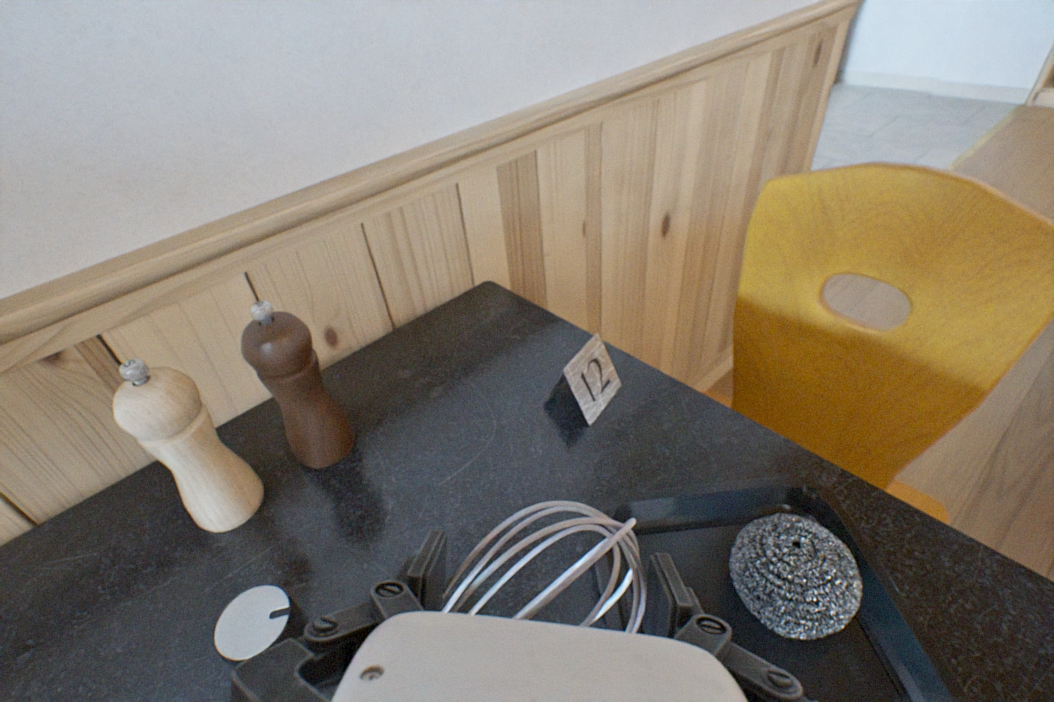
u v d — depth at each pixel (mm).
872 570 338
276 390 422
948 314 586
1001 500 1189
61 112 405
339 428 470
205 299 518
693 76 867
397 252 643
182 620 382
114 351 485
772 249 697
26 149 401
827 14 1042
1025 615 330
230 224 496
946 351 600
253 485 443
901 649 314
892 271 609
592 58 737
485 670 126
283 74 494
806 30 1041
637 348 1157
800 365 726
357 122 559
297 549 417
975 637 323
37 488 492
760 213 691
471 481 450
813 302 684
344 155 565
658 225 1002
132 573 415
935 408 628
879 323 1688
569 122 728
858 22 3430
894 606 320
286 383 417
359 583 390
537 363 558
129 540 439
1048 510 1160
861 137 2870
